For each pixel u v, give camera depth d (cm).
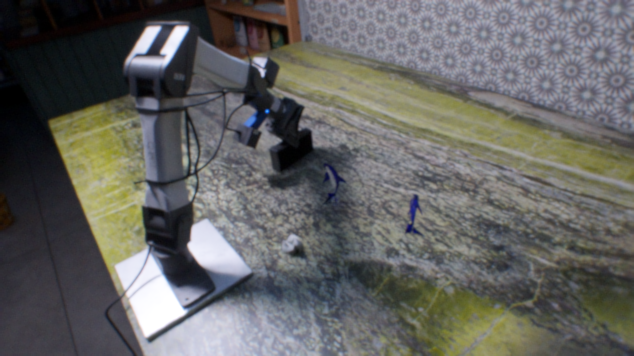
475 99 127.5
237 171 104.6
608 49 99.7
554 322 59.9
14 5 405.1
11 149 320.0
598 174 89.0
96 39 279.0
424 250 74.9
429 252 74.4
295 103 95.6
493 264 70.5
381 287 68.7
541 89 118.4
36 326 168.8
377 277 70.6
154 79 58.6
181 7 302.1
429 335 60.2
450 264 71.5
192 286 70.1
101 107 153.3
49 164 291.6
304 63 173.7
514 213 81.0
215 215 89.9
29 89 267.8
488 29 123.7
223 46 327.5
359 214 85.4
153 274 74.7
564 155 96.6
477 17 124.9
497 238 75.7
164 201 65.2
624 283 64.3
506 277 67.8
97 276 190.6
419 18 143.0
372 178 96.2
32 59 259.9
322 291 69.2
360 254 75.6
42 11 282.7
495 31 122.1
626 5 92.7
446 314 63.0
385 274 71.0
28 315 174.2
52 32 256.7
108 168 112.6
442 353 57.6
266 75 87.8
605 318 59.5
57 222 230.3
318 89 146.9
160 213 67.4
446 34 136.9
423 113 122.6
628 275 65.6
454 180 92.3
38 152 310.3
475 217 81.2
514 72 123.0
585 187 85.7
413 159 101.4
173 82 59.5
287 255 77.3
